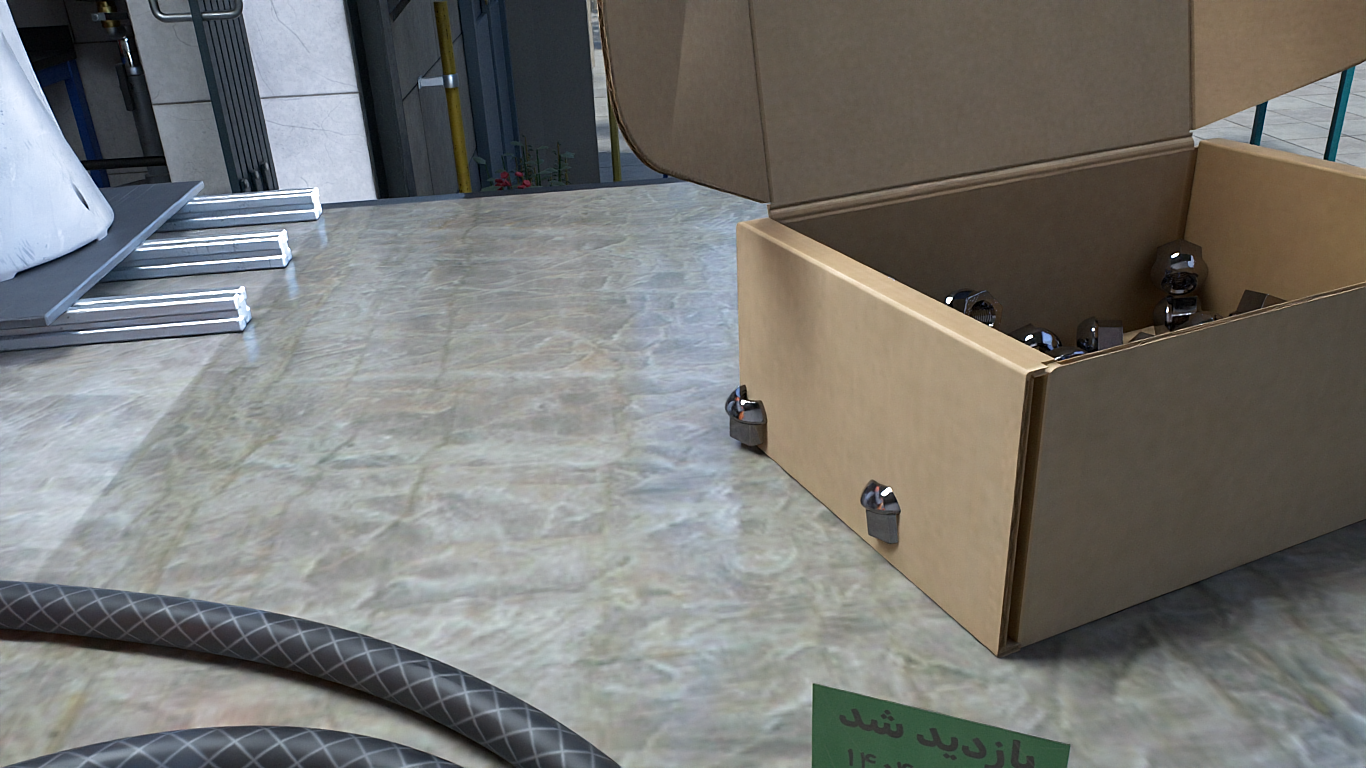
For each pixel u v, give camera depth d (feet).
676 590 1.149
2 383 1.747
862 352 1.131
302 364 1.762
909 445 1.086
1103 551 1.031
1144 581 1.078
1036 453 0.944
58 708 1.023
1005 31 1.446
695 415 1.526
